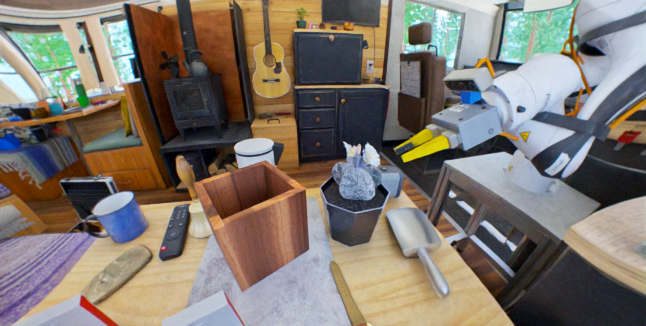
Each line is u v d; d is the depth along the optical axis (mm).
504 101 254
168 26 1378
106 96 1535
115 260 301
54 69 1319
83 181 951
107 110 1595
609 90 181
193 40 1271
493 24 1841
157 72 1274
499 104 256
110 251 327
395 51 1864
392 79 2002
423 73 1384
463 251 1036
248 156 1203
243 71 1482
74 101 1478
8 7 1054
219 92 1484
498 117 250
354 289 290
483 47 1968
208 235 374
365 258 340
